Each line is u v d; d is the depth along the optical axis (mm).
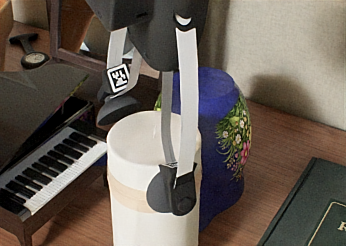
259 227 707
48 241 691
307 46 817
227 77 694
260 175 768
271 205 731
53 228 705
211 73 700
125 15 425
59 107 666
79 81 681
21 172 651
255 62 868
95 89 871
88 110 708
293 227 684
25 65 927
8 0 804
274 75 862
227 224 710
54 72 694
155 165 558
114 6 415
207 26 878
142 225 595
